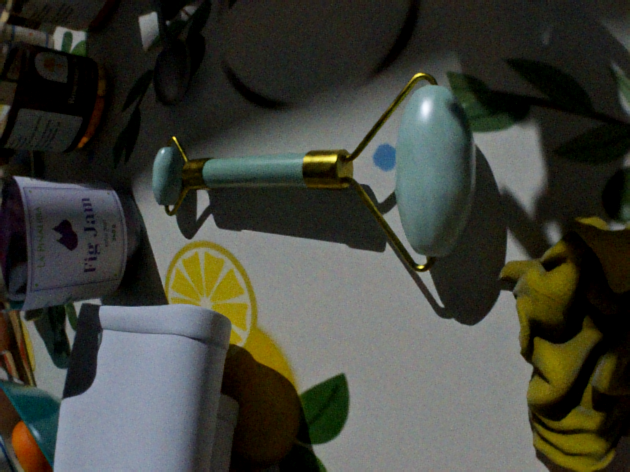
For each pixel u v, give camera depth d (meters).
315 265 0.157
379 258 0.144
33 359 0.337
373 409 0.146
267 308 0.169
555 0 0.101
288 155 0.142
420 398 0.137
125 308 0.152
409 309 0.139
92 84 0.208
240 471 0.185
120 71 0.222
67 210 0.164
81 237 0.168
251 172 0.148
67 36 0.276
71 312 0.266
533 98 0.112
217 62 0.178
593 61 0.098
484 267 0.125
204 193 0.184
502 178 0.120
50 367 0.308
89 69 0.207
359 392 0.149
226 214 0.178
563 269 0.095
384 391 0.144
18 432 0.243
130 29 0.219
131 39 0.217
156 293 0.206
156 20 0.204
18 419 0.287
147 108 0.206
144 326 0.144
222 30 0.177
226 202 0.177
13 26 0.248
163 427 0.117
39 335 0.315
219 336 0.141
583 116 0.103
